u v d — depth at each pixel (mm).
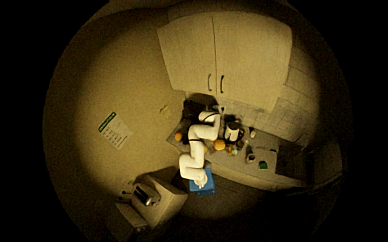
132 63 498
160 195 830
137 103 693
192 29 370
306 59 246
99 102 386
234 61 454
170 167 1516
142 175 947
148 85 727
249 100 610
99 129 431
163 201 787
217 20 276
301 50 227
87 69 206
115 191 586
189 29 374
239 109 1050
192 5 312
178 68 665
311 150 727
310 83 355
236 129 908
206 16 270
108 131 506
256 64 400
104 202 428
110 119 503
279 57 285
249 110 986
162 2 216
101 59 265
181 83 780
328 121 339
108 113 477
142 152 892
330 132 345
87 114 319
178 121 1358
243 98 624
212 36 377
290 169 835
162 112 1011
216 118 576
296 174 721
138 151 839
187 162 561
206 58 516
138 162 862
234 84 578
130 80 553
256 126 1097
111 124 520
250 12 230
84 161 313
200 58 532
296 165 799
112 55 322
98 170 433
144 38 450
